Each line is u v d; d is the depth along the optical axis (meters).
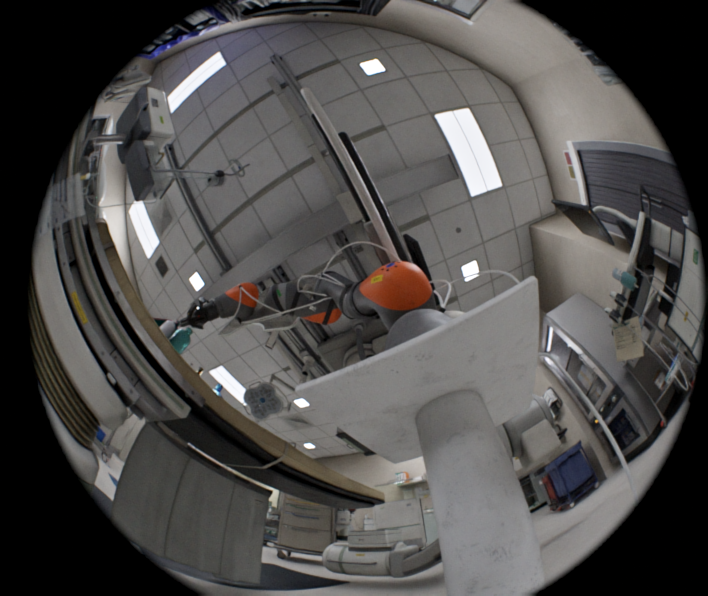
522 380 0.268
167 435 0.500
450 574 0.058
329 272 0.881
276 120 1.661
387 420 0.284
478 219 2.301
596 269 1.306
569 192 1.692
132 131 0.161
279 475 0.574
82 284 0.151
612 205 0.804
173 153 1.559
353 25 0.911
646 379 0.460
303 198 2.143
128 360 0.249
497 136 1.761
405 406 0.269
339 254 2.475
